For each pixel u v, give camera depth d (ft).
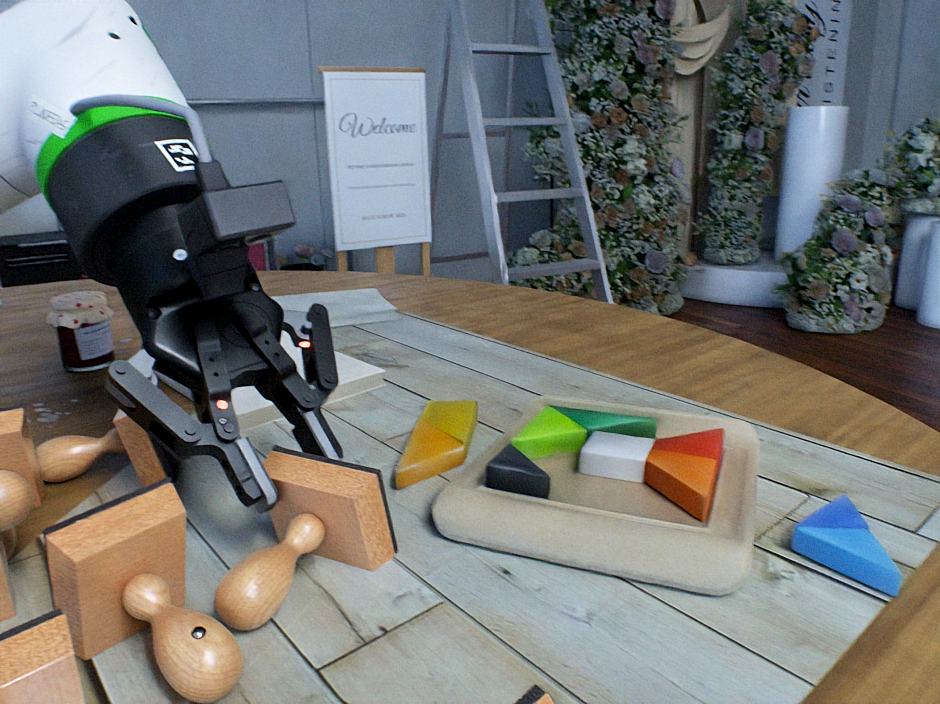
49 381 2.172
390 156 8.309
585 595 1.127
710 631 1.034
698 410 1.848
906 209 11.363
